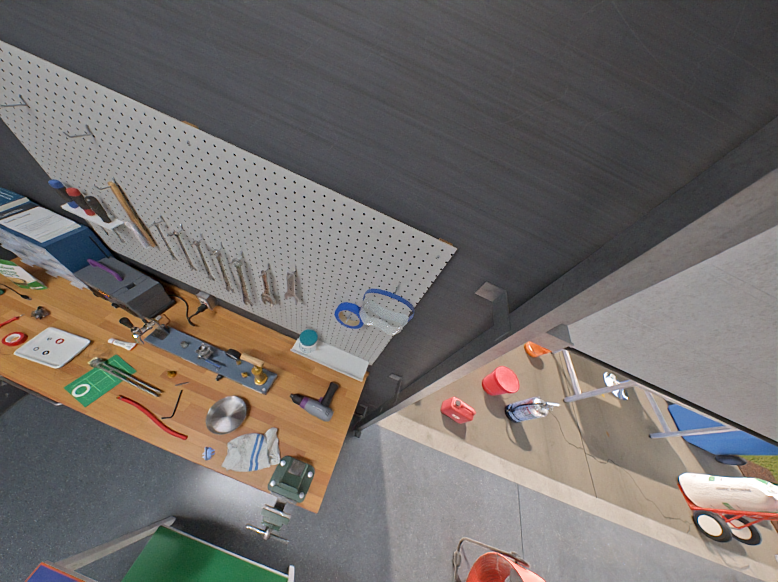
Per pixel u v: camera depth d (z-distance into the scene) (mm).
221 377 1015
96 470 1309
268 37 358
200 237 765
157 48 415
